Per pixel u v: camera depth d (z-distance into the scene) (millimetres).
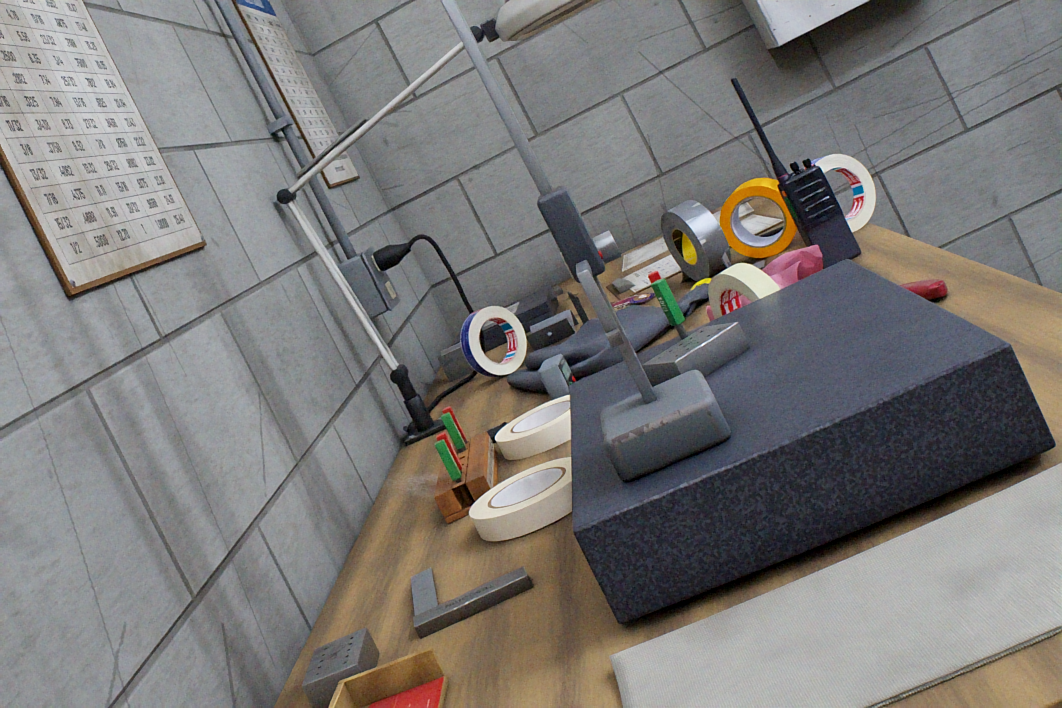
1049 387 820
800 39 2488
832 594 698
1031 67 2364
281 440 1359
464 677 870
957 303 1110
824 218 1490
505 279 2724
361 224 2363
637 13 2576
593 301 816
